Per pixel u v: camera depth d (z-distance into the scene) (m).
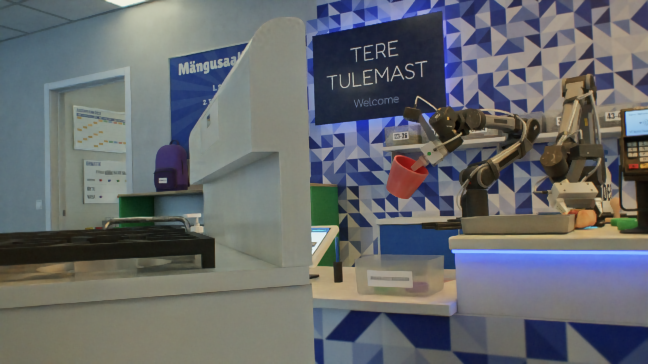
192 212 4.171
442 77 3.251
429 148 1.630
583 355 1.200
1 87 5.328
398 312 1.348
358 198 3.543
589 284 1.198
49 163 4.953
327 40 3.615
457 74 3.264
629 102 2.845
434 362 1.353
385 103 3.415
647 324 1.147
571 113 1.646
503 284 1.282
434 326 1.355
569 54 2.983
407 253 3.029
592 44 2.932
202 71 4.154
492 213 3.152
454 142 1.643
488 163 1.683
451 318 1.336
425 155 1.632
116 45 4.607
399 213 3.412
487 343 1.295
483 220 1.322
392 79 3.397
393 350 1.403
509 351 1.272
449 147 1.648
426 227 1.710
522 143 1.780
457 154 3.253
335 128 3.632
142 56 4.465
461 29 3.259
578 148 1.442
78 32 4.831
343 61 3.557
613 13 2.889
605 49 2.902
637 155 1.181
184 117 4.225
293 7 3.805
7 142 5.264
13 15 4.663
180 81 4.253
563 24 3.000
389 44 3.412
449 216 3.163
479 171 1.670
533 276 1.252
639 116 1.228
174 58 4.287
